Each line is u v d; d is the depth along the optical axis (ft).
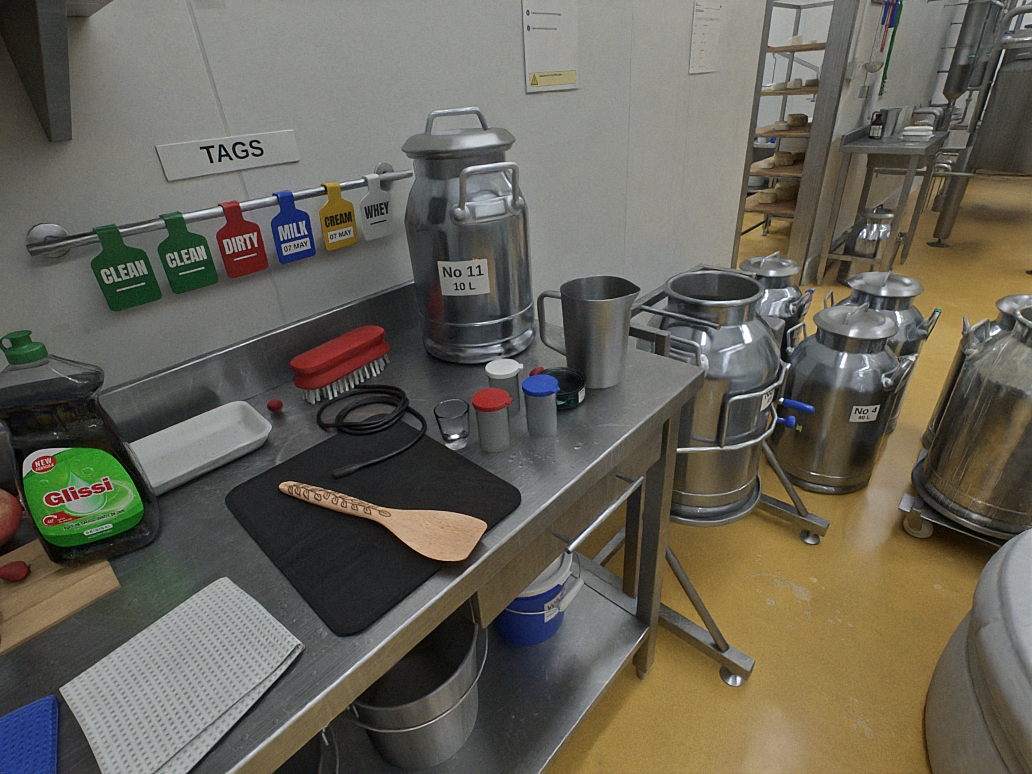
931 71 15.945
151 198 2.579
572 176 4.894
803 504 5.980
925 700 4.058
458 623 3.541
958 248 13.373
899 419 7.244
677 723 4.054
